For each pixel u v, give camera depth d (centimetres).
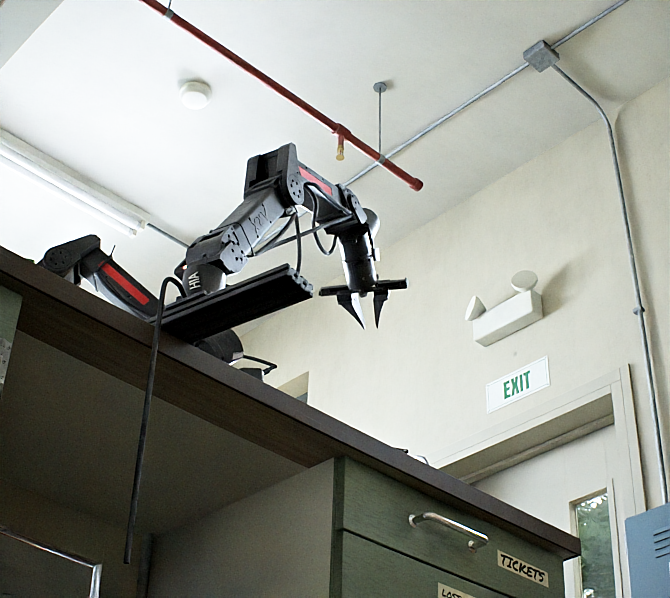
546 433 402.6
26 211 506.9
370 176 480.3
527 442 408.4
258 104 447.6
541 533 198.3
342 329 517.7
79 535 194.5
